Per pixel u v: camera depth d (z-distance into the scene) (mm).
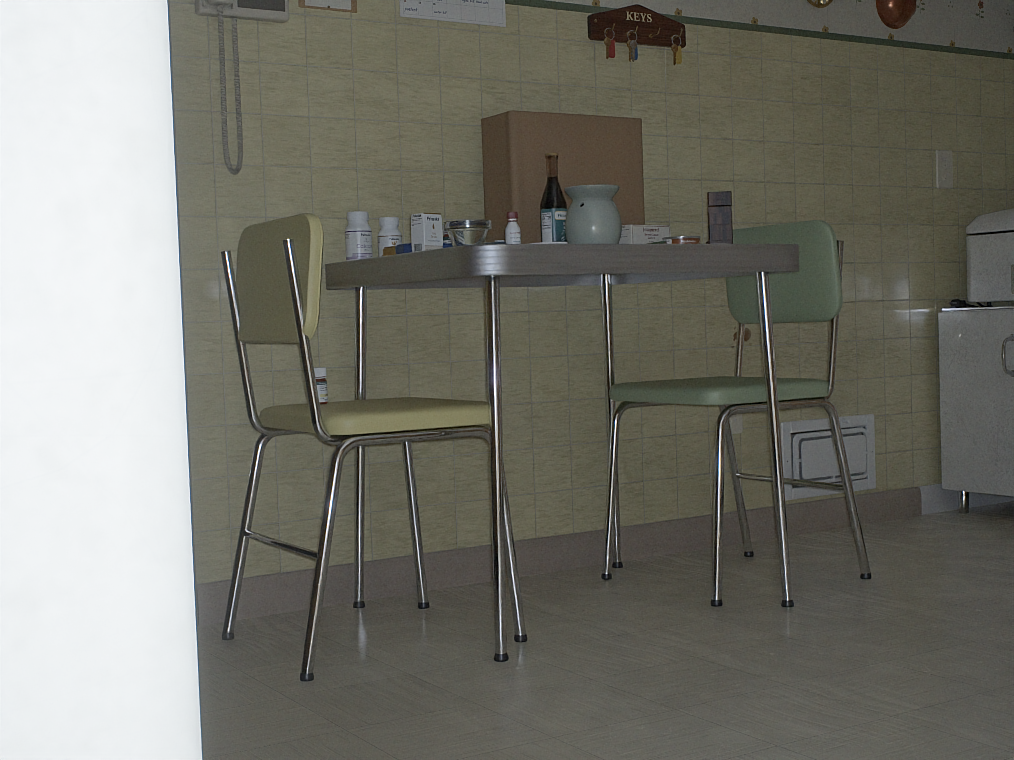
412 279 2566
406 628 2742
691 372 3534
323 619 2855
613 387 3137
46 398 168
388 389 3072
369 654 2536
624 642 2560
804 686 2216
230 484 2879
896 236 3926
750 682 2252
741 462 3632
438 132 3126
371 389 3049
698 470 3553
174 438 180
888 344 3917
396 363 3081
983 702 2092
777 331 3690
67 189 169
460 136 3157
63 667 169
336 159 2993
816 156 3753
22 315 166
